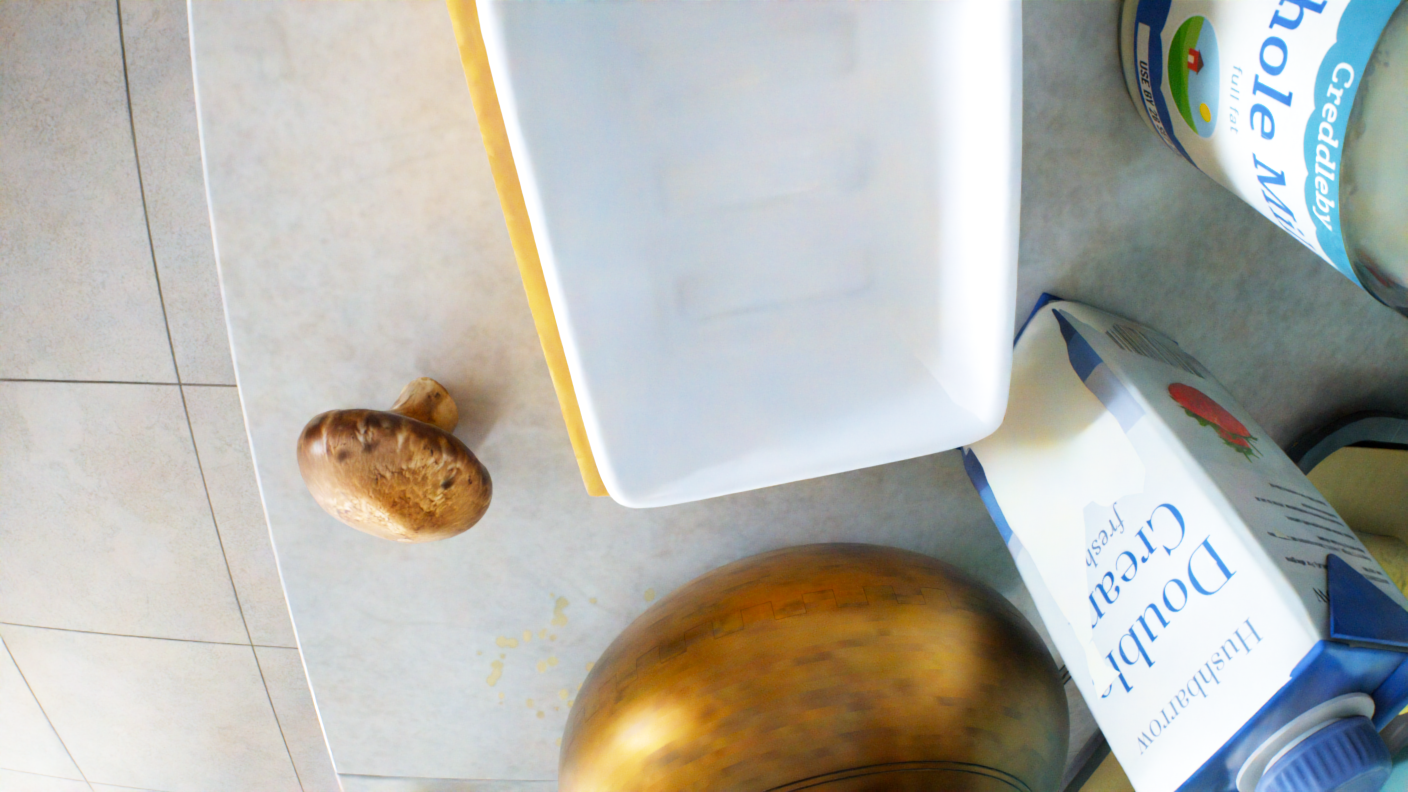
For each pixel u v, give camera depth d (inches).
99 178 40.02
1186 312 8.93
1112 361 7.46
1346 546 6.11
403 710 11.58
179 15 35.96
